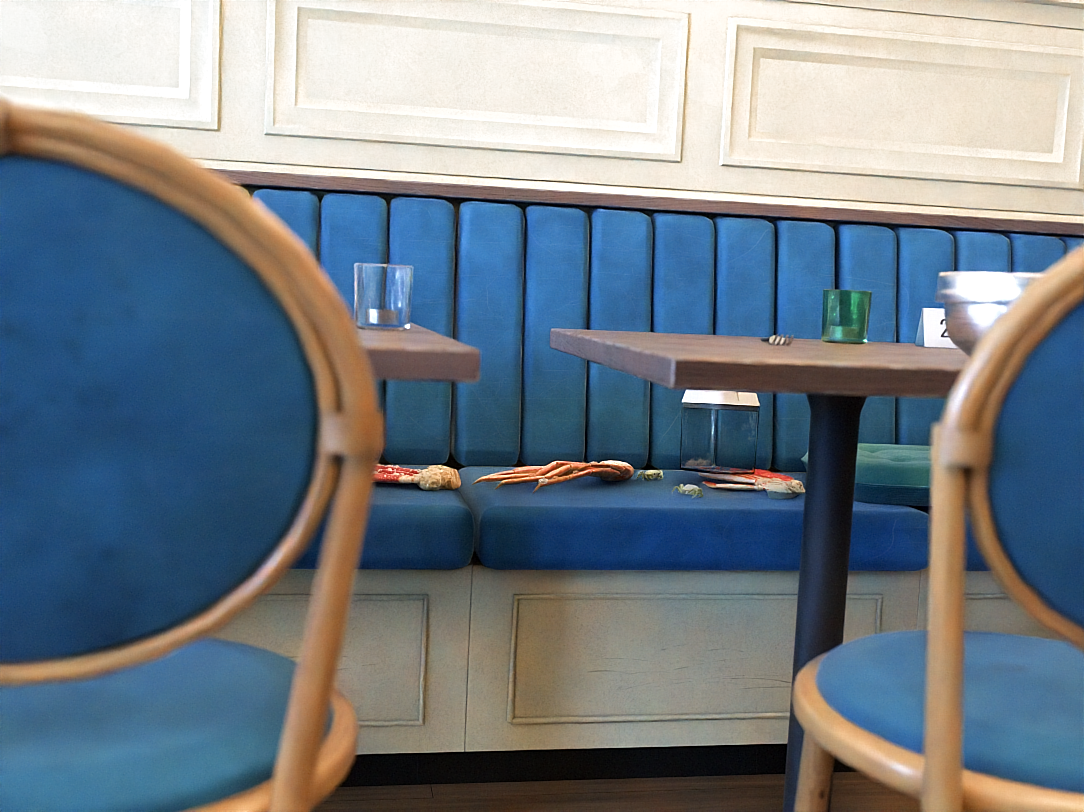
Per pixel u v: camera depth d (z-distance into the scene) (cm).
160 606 66.5
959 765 80.1
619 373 216.4
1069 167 243.0
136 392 62.2
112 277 60.6
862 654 104.1
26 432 61.7
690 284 219.5
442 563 171.5
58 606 65.1
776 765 195.1
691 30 226.1
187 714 81.6
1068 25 239.3
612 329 216.4
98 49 208.1
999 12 236.2
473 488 191.2
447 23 217.8
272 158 214.9
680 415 218.3
